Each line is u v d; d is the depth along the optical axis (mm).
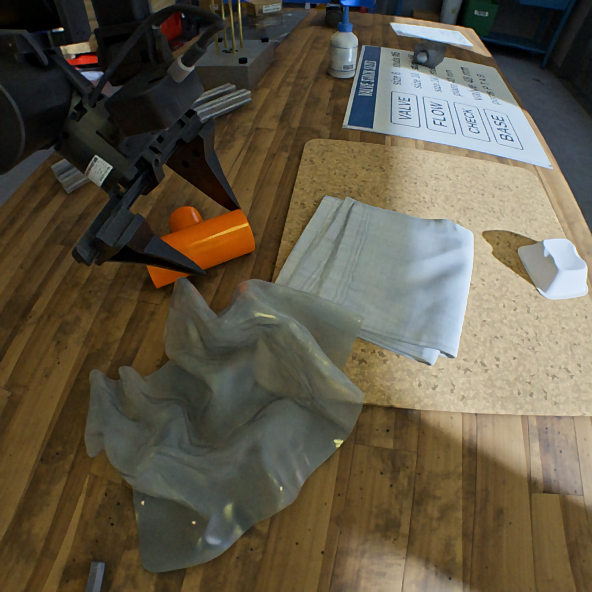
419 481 220
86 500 206
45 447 226
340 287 299
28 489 206
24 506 199
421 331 273
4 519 193
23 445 224
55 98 180
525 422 240
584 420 238
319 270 313
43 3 161
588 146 2199
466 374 262
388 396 253
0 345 275
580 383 252
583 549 185
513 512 202
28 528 191
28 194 407
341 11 822
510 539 192
